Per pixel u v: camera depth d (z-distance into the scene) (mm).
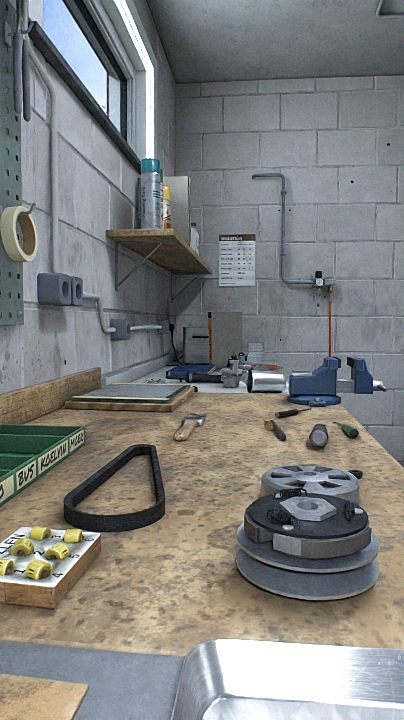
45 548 420
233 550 459
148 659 307
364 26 2291
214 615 355
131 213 1944
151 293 2326
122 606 366
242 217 2917
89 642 323
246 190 2903
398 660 252
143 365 2108
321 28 2316
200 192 2933
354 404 2930
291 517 375
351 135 2815
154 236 1618
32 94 1077
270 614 356
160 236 1618
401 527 508
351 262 2870
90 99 1363
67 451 771
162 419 1080
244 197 2907
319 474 580
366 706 248
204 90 2884
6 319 942
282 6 2151
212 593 385
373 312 2884
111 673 294
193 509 561
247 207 2910
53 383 1170
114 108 2256
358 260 2865
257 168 2892
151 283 2323
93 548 434
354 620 348
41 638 326
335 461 754
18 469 606
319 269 2893
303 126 2840
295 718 241
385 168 2809
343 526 375
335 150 2831
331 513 394
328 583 365
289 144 2856
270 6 2153
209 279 2972
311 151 2846
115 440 887
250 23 2283
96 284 1538
